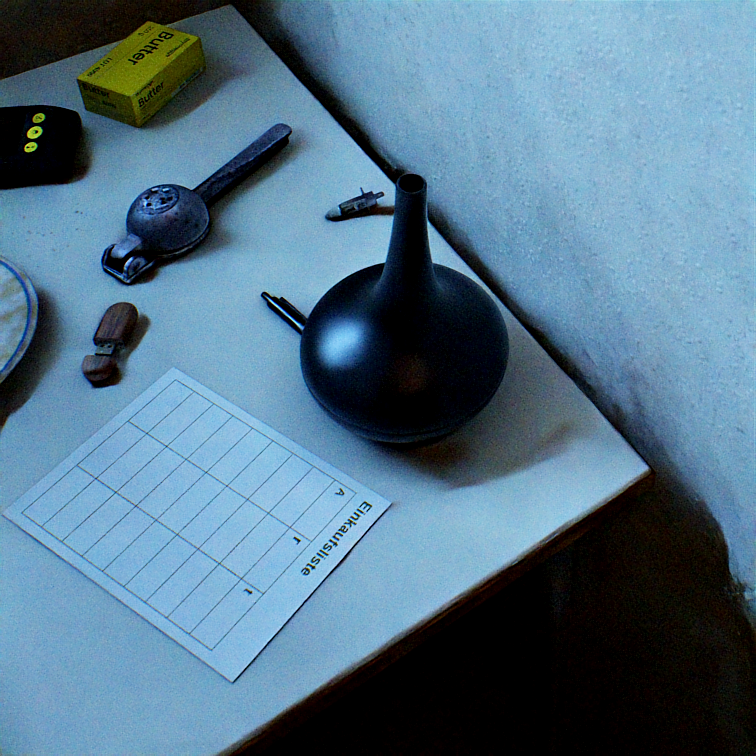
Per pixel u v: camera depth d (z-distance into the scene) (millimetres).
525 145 919
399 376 834
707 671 1019
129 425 874
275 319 958
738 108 687
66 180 1056
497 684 1494
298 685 745
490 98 937
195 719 725
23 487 832
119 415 880
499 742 1442
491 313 897
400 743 1433
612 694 1232
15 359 890
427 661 1509
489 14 886
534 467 874
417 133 1082
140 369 913
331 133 1128
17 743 708
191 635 762
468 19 916
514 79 893
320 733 1435
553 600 984
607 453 888
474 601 807
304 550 811
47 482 835
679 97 730
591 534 1112
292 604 782
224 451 864
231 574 795
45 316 943
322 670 753
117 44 1204
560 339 1003
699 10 681
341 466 863
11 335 907
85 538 806
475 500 851
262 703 735
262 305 968
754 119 679
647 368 898
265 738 728
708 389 836
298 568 801
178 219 986
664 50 724
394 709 1462
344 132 1131
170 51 1141
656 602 1051
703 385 840
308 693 742
